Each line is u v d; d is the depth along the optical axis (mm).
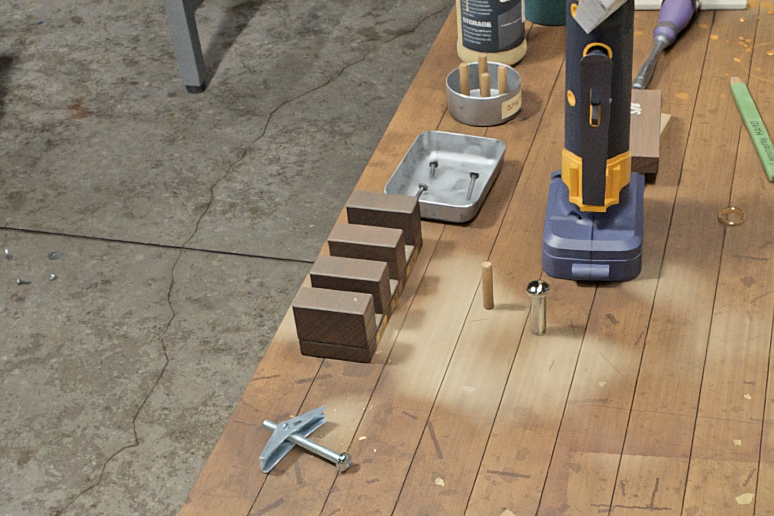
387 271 861
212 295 2328
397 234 883
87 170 2642
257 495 763
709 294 901
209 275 2372
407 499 759
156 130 2757
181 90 2885
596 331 872
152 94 2873
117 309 2300
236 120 2785
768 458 781
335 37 3067
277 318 2277
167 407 2107
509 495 760
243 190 2581
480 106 1057
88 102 2849
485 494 761
